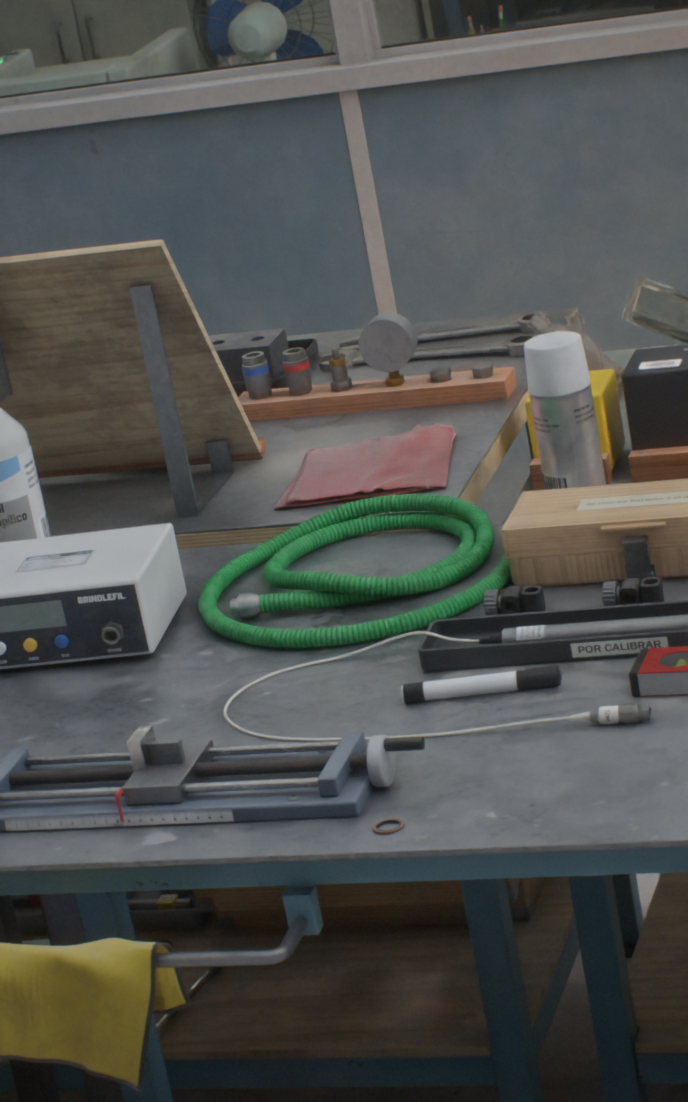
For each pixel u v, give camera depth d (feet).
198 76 15.674
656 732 7.501
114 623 8.618
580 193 15.240
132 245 9.504
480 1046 10.342
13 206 16.165
